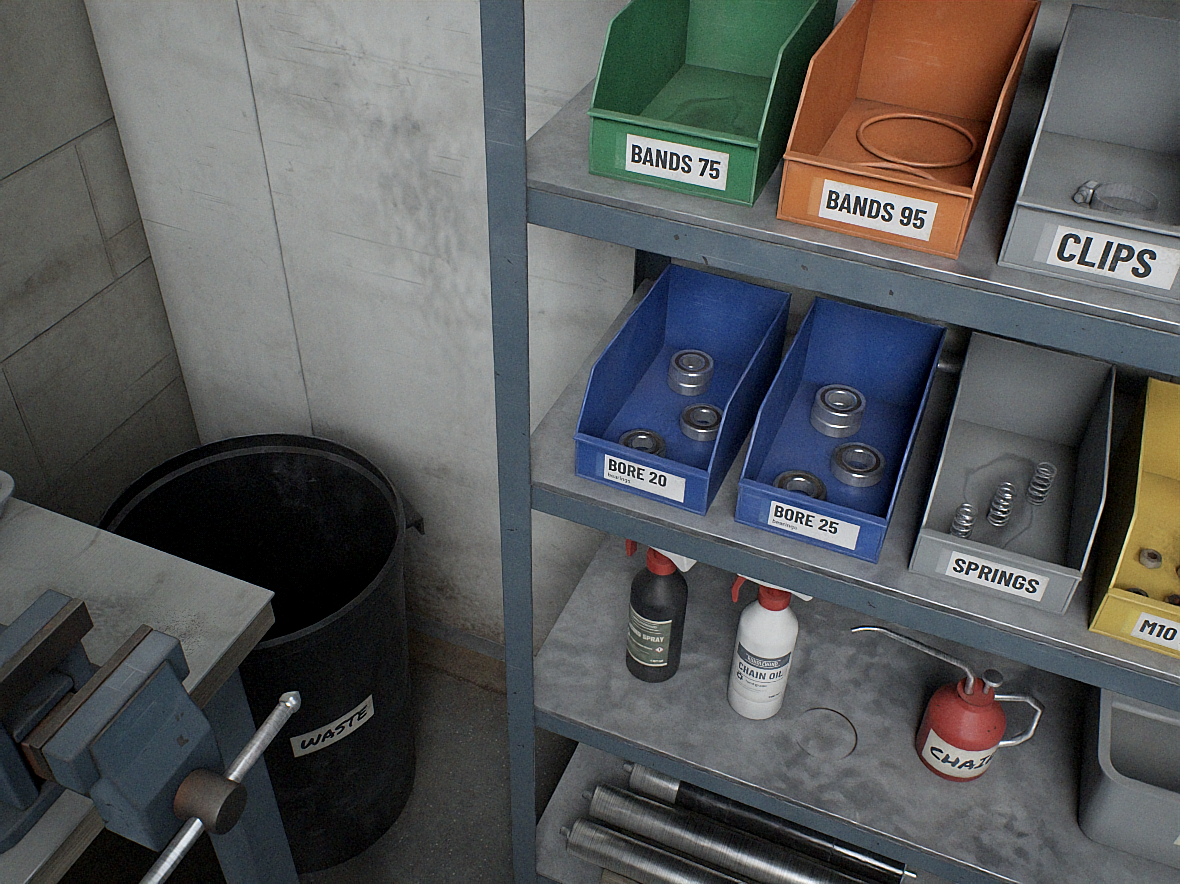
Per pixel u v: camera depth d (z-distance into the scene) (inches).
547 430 45.37
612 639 55.45
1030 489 42.42
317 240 61.84
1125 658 37.18
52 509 66.20
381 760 63.83
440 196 56.68
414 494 71.84
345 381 67.93
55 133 58.88
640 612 50.56
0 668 27.33
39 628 28.27
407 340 63.75
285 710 30.50
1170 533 41.50
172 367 72.81
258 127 58.71
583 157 36.10
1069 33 35.94
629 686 53.31
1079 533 39.19
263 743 29.74
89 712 26.38
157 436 73.30
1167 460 43.43
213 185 62.44
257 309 67.15
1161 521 41.97
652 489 42.01
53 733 25.96
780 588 47.27
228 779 28.55
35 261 59.96
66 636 28.72
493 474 67.72
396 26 51.79
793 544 40.81
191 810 27.96
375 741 62.16
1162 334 29.94
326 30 53.42
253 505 65.72
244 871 44.11
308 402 70.56
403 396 66.70
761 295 46.11
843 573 39.78
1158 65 35.49
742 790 49.90
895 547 40.82
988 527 41.51
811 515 39.92
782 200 32.94
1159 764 50.62
